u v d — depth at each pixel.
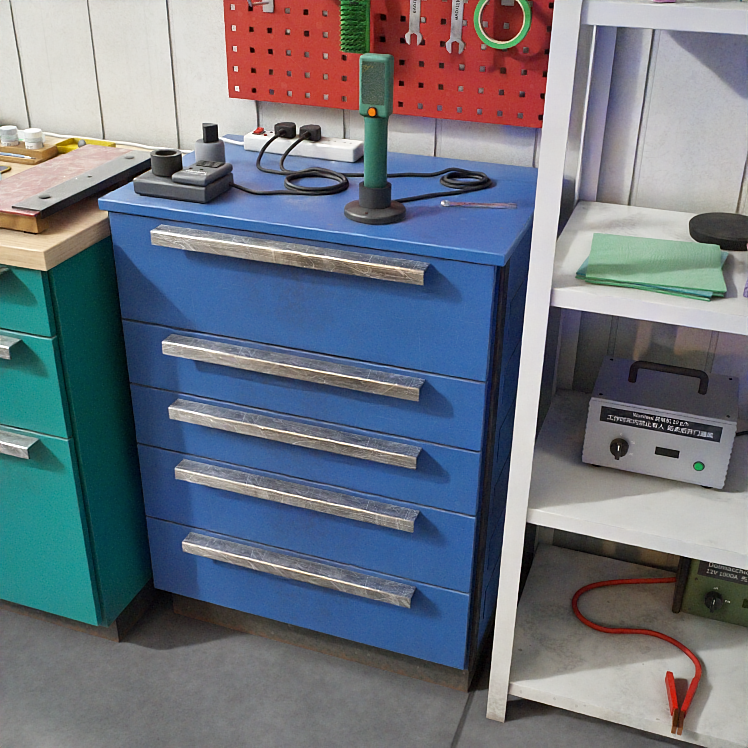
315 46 1.818
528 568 2.255
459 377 1.541
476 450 1.583
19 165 1.939
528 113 1.741
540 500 1.639
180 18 1.936
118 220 1.617
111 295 1.754
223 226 1.547
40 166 1.796
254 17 1.833
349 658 1.983
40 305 1.599
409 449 1.610
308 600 1.866
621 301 1.403
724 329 1.370
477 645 1.864
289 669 1.963
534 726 1.844
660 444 1.656
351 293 1.529
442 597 1.749
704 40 1.636
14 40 2.087
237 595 1.926
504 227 1.511
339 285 1.530
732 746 1.699
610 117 1.743
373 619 1.831
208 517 1.856
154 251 1.621
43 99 2.129
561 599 2.014
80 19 2.011
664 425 1.637
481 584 1.752
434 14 1.719
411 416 1.596
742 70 1.637
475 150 1.854
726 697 1.784
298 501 1.716
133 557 1.995
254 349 1.638
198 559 1.918
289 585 1.865
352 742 1.804
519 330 1.691
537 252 1.406
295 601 1.879
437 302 1.486
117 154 1.876
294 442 1.659
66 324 1.641
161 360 1.721
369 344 1.561
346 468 1.690
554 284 1.440
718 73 1.652
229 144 1.916
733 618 1.941
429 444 1.609
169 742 1.797
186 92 2.004
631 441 1.671
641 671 1.838
